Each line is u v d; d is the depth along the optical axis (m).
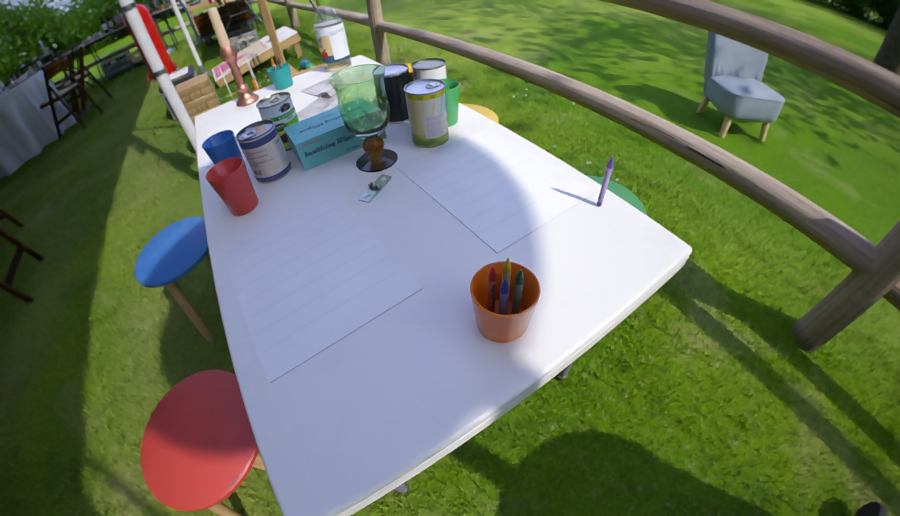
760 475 0.669
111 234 1.451
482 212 0.529
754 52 1.527
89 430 0.825
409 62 2.550
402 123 0.739
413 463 0.312
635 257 0.456
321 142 0.626
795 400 0.759
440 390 0.358
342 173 0.628
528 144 0.651
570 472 0.747
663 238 0.475
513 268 0.381
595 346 0.954
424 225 0.520
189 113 1.563
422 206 0.549
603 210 0.519
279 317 0.427
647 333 0.964
